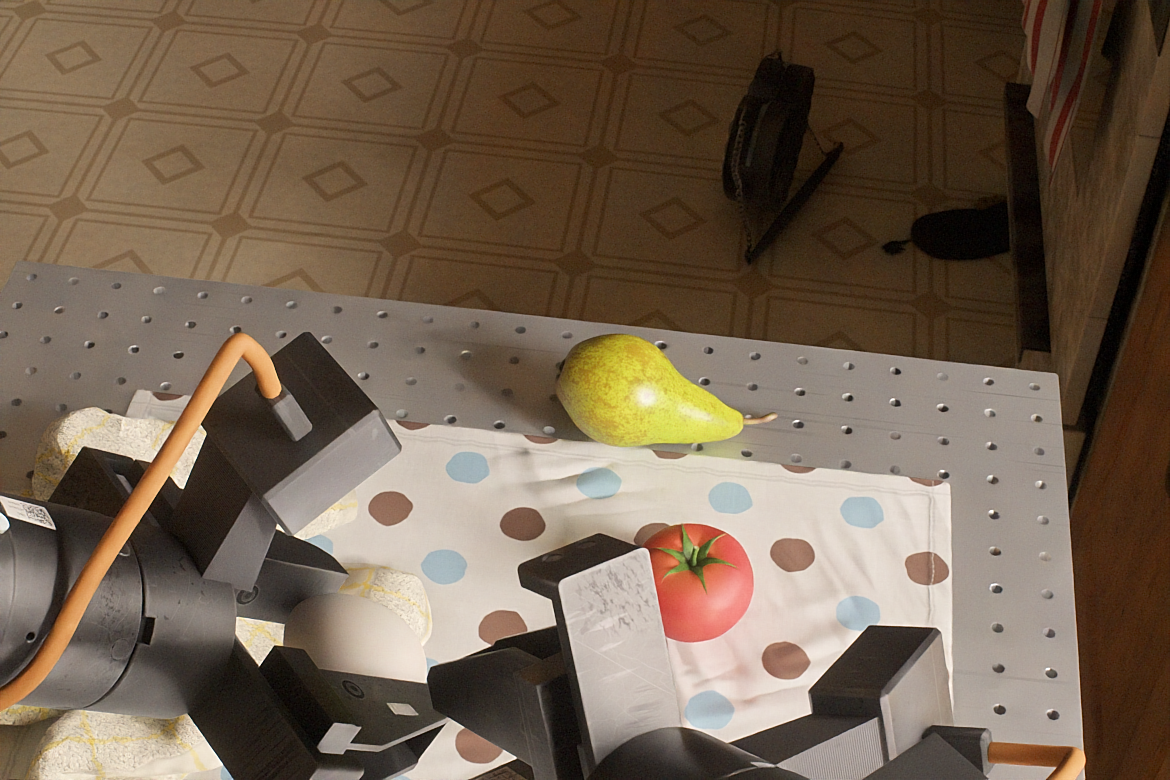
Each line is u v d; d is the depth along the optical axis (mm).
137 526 534
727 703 868
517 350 1034
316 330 1040
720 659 886
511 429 991
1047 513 962
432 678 533
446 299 2356
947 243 2462
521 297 2364
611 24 2815
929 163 2599
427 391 1009
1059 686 881
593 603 450
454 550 928
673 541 878
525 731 471
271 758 523
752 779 426
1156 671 1477
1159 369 1609
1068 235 1928
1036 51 1828
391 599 869
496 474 966
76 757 788
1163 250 1639
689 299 2373
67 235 2420
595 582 449
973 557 938
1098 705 1697
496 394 1009
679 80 2716
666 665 463
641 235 2460
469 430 988
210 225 2444
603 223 2475
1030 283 2059
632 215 2489
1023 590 924
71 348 1022
